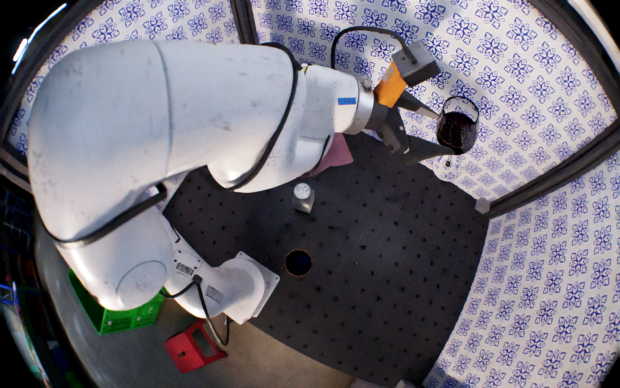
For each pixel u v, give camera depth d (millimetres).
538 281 252
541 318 192
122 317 778
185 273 237
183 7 253
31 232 1012
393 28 304
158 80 54
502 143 363
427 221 556
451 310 470
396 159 619
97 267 58
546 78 171
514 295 306
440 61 312
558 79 149
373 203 571
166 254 107
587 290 106
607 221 99
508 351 223
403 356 430
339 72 209
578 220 188
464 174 534
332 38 395
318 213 558
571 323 110
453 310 469
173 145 72
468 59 269
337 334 455
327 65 479
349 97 209
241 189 163
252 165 145
